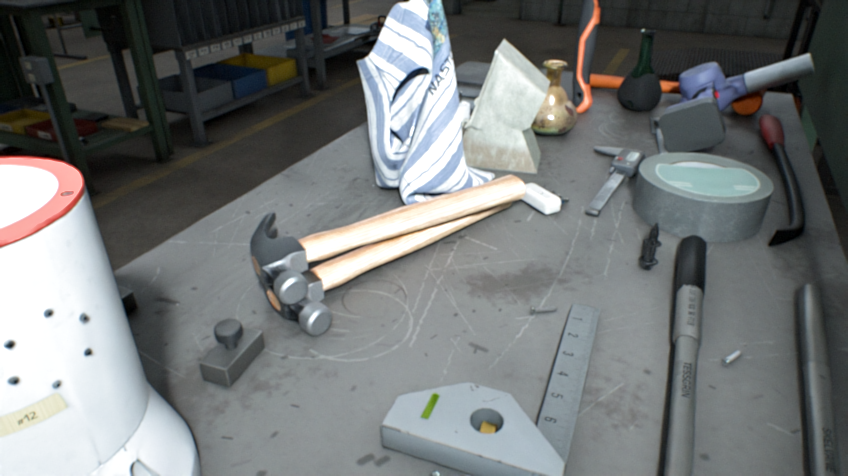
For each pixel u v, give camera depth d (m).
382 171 0.748
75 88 4.509
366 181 0.809
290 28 3.940
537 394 0.457
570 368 0.466
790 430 0.426
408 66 0.679
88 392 0.294
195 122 3.372
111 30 2.624
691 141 0.876
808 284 0.557
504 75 0.771
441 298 0.569
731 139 0.956
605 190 0.766
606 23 6.849
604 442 0.417
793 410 0.443
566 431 0.410
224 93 3.588
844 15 0.907
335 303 0.561
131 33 2.882
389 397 0.454
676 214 0.667
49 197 0.275
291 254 0.537
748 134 0.977
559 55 5.519
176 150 3.375
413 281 0.594
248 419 0.435
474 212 0.685
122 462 0.323
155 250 0.647
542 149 0.916
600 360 0.492
